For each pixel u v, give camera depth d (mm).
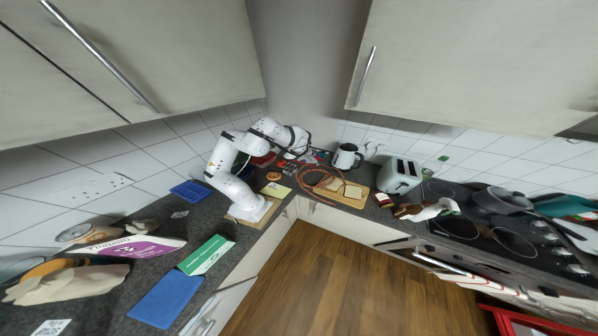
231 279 595
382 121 754
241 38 396
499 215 688
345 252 1225
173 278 418
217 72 382
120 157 486
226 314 725
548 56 266
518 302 850
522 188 756
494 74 308
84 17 203
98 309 365
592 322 673
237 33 381
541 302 694
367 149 922
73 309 362
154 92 297
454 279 712
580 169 596
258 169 865
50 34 189
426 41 307
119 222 550
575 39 243
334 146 1040
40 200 391
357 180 840
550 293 518
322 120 904
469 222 645
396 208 690
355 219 777
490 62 297
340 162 833
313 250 1221
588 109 298
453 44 297
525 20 246
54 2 183
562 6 226
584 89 280
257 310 910
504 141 619
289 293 986
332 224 1038
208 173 429
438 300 1006
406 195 766
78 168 422
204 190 687
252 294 970
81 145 408
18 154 338
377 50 348
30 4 173
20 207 370
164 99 315
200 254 426
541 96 308
